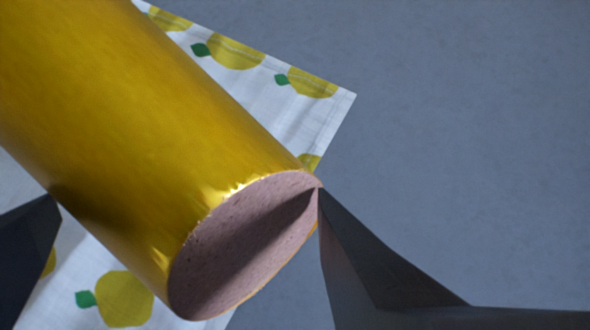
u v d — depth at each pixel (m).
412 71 0.236
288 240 0.137
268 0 0.259
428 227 0.205
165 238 0.095
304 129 0.226
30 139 0.098
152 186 0.094
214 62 0.244
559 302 0.189
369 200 0.211
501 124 0.222
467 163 0.215
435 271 0.197
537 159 0.214
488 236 0.202
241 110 0.116
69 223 0.215
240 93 0.236
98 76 0.096
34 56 0.095
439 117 0.225
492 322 0.051
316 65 0.241
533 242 0.200
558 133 0.218
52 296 0.202
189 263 0.102
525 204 0.206
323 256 0.114
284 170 0.107
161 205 0.094
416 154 0.218
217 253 0.109
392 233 0.205
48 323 0.198
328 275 0.110
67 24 0.098
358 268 0.084
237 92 0.236
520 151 0.216
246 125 0.110
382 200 0.211
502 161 0.215
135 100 0.097
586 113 0.221
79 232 0.213
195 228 0.094
